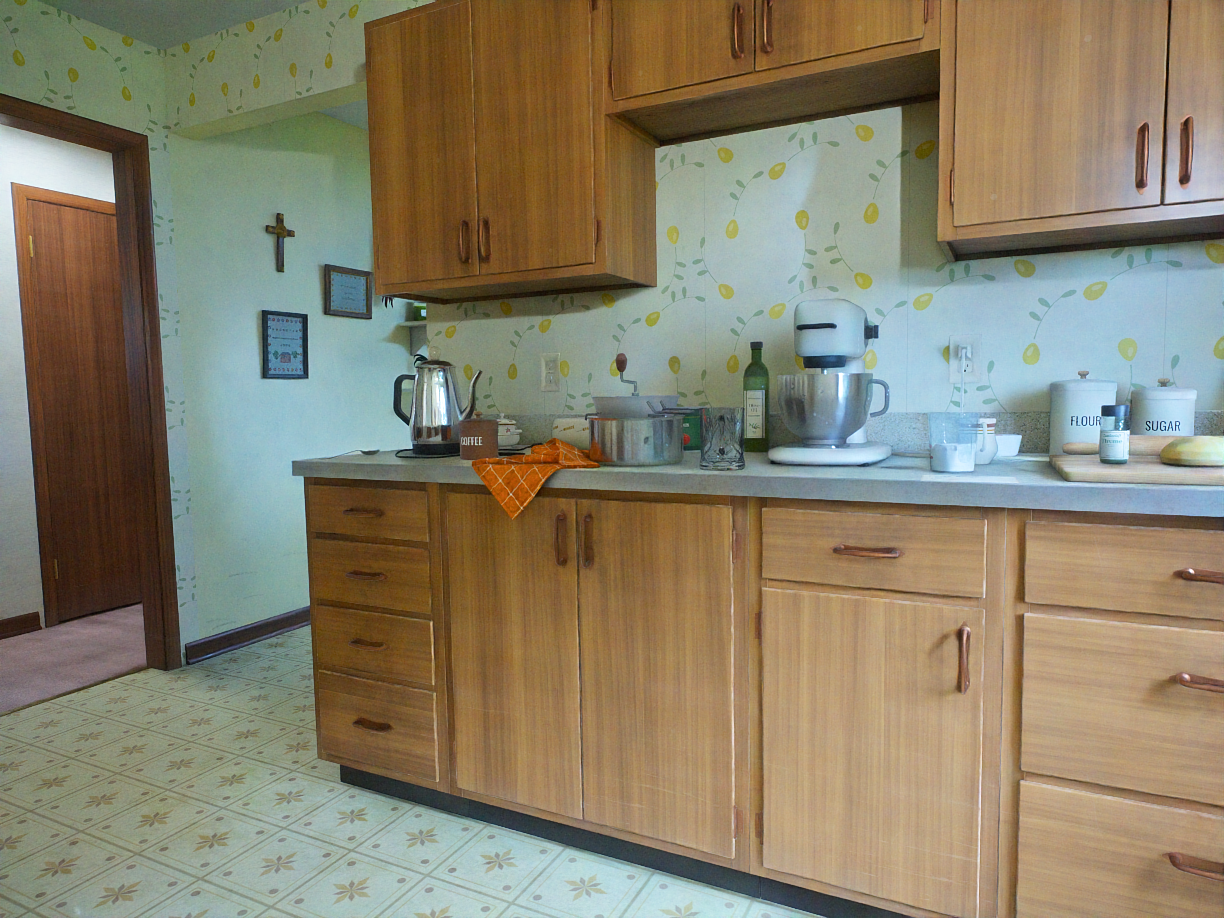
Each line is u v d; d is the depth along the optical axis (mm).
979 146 1554
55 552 3829
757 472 1538
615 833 1731
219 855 1866
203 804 2103
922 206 1903
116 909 1673
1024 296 1822
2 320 3607
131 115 2979
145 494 3113
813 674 1492
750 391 2018
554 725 1768
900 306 1944
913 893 1441
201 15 2809
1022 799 1346
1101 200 1471
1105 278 1748
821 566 1468
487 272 2100
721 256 2138
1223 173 1386
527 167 2018
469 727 1878
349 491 1991
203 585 3286
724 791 1594
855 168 1965
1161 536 1226
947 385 1910
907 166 1911
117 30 2911
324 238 3820
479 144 2078
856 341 1699
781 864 1552
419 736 1952
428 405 2128
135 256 3021
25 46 2658
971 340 1874
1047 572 1301
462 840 1911
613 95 1896
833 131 1981
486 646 1836
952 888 1410
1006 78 1524
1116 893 1294
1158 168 1428
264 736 2521
